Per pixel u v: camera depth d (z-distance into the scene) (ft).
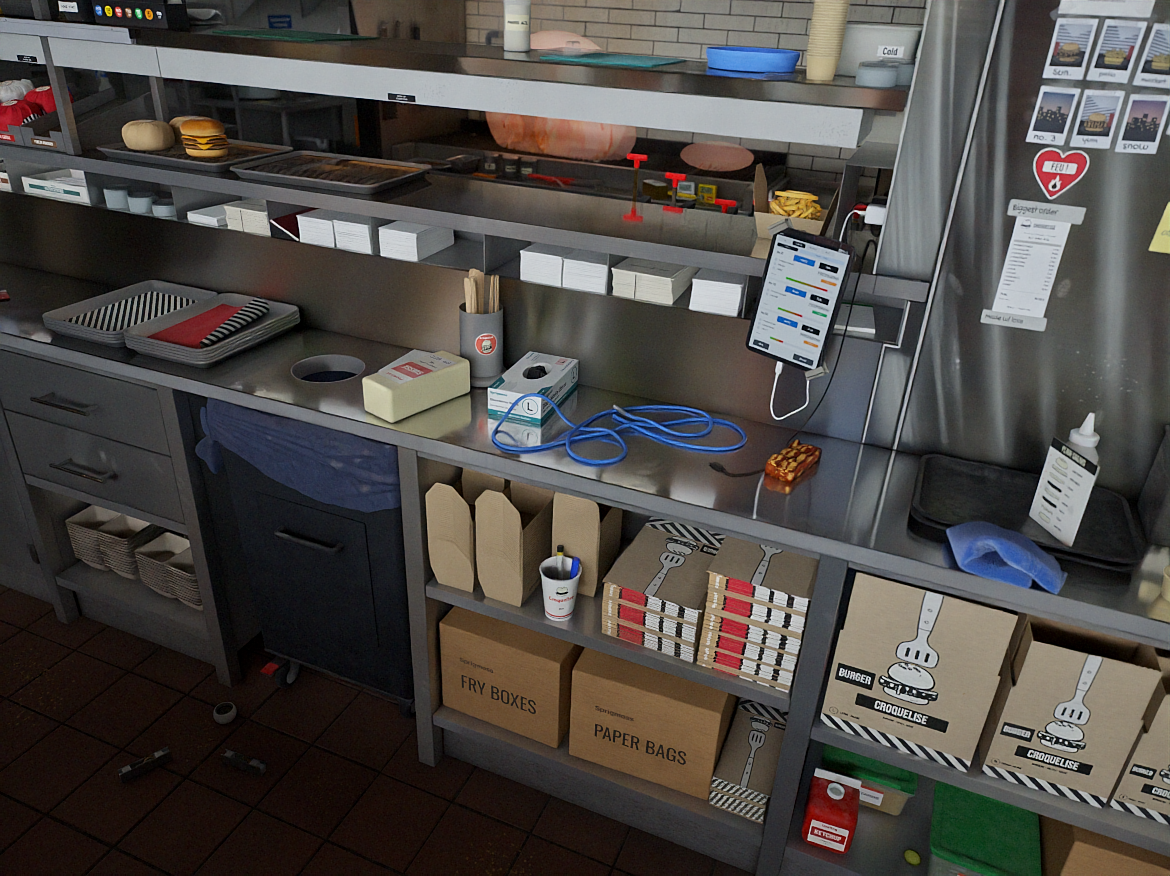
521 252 5.934
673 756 5.854
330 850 6.091
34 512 7.484
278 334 6.713
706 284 5.507
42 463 7.120
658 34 13.736
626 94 5.199
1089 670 4.386
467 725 6.436
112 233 7.372
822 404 5.516
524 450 5.238
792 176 13.844
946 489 4.971
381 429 5.455
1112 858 4.816
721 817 5.813
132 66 6.567
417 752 6.889
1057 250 4.647
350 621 6.641
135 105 7.764
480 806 6.466
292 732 7.022
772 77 4.965
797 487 4.987
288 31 6.771
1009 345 4.944
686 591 5.332
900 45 5.023
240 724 7.089
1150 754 4.496
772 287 4.971
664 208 6.393
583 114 5.354
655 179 12.592
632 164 13.097
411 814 6.379
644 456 5.242
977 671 4.590
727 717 6.035
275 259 6.788
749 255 5.327
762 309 5.044
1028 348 4.911
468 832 6.263
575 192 12.501
